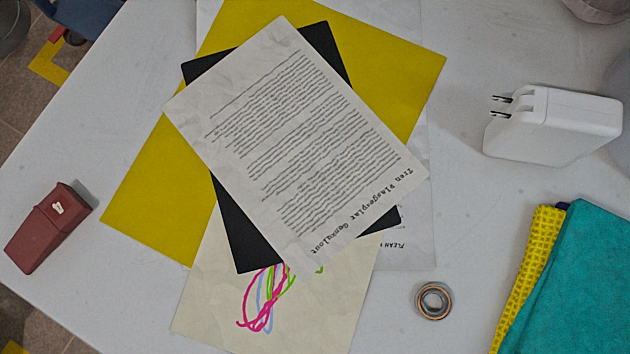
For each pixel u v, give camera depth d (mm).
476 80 459
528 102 349
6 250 430
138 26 487
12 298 1146
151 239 433
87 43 1303
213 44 473
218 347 409
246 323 413
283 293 417
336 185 436
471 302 411
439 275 418
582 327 382
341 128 450
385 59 467
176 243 431
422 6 480
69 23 1165
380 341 407
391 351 404
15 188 451
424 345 404
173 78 472
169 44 481
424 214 430
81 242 436
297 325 410
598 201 427
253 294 418
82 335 417
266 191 438
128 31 486
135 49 481
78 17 1168
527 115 348
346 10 481
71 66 1288
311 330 408
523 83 457
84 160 455
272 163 444
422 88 458
